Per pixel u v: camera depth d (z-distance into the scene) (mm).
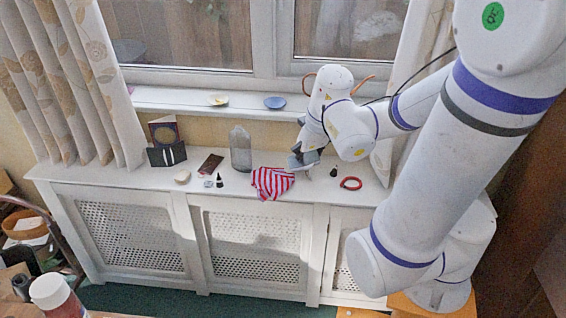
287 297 1641
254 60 1371
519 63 378
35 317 843
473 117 475
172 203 1332
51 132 1321
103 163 1348
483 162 516
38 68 1160
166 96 1402
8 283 1224
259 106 1346
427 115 813
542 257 1104
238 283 1646
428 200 608
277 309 1658
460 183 556
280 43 1327
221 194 1251
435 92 750
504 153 506
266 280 1628
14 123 1501
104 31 1064
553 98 440
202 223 1411
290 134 1385
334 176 1313
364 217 1268
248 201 1281
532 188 1182
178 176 1287
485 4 399
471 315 959
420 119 842
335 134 923
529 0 353
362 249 812
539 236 1128
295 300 1649
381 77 1366
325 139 1168
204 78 1428
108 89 1135
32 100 1224
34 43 1064
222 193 1250
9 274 1253
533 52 363
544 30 347
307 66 1371
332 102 952
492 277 1394
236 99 1387
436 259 751
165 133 1359
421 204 624
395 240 726
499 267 1348
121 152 1321
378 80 1375
